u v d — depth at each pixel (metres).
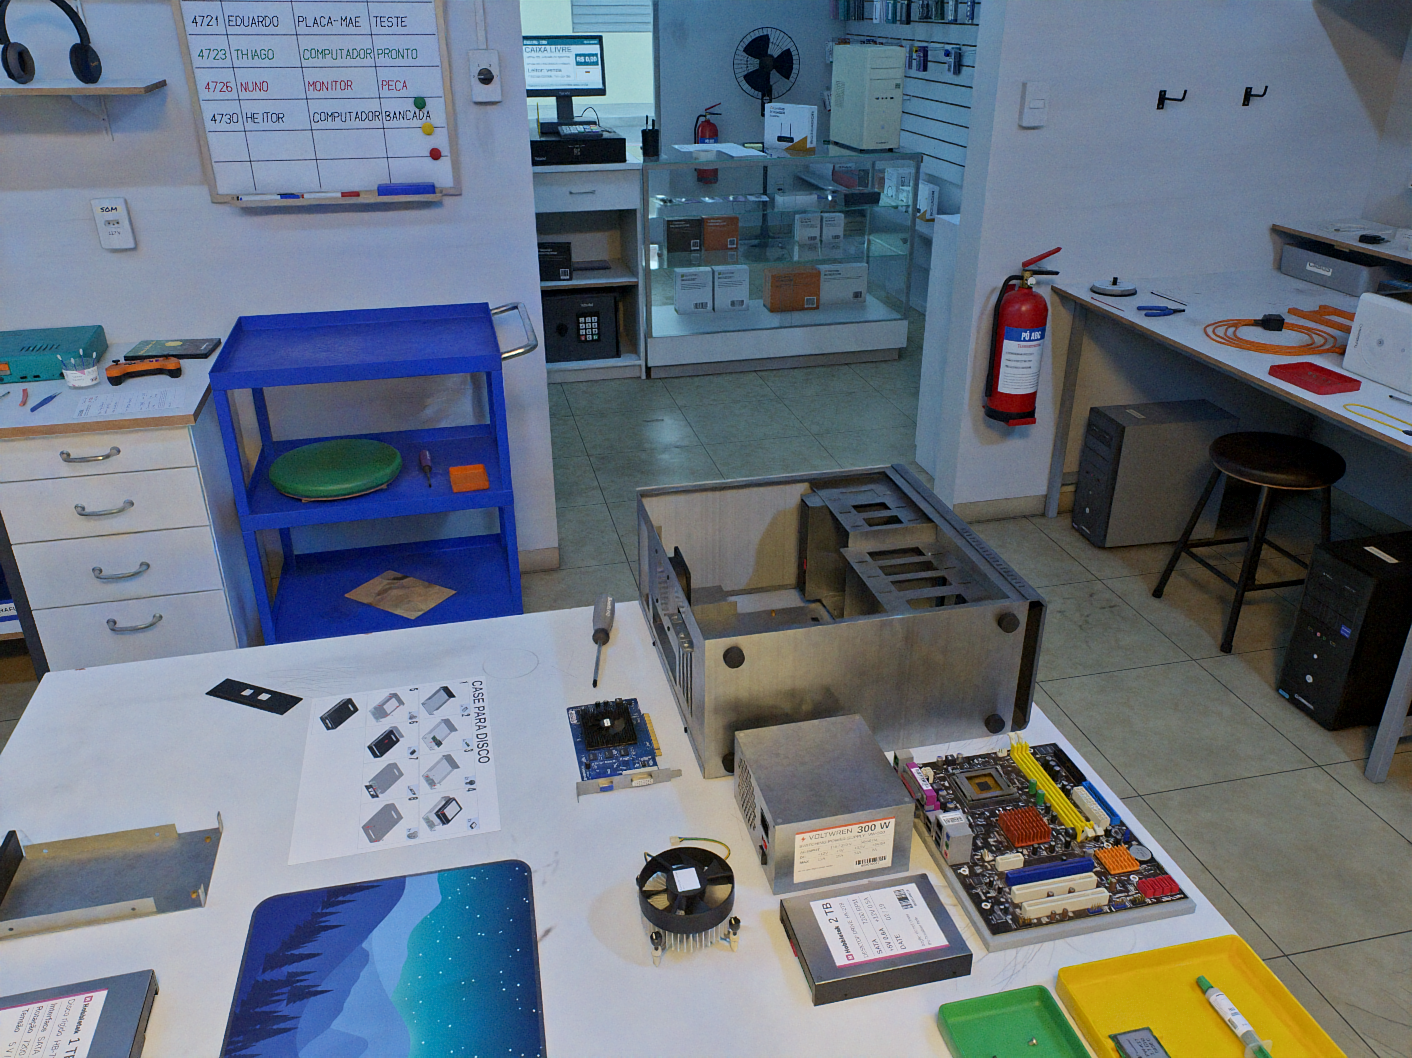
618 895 1.070
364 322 2.874
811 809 1.053
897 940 0.985
